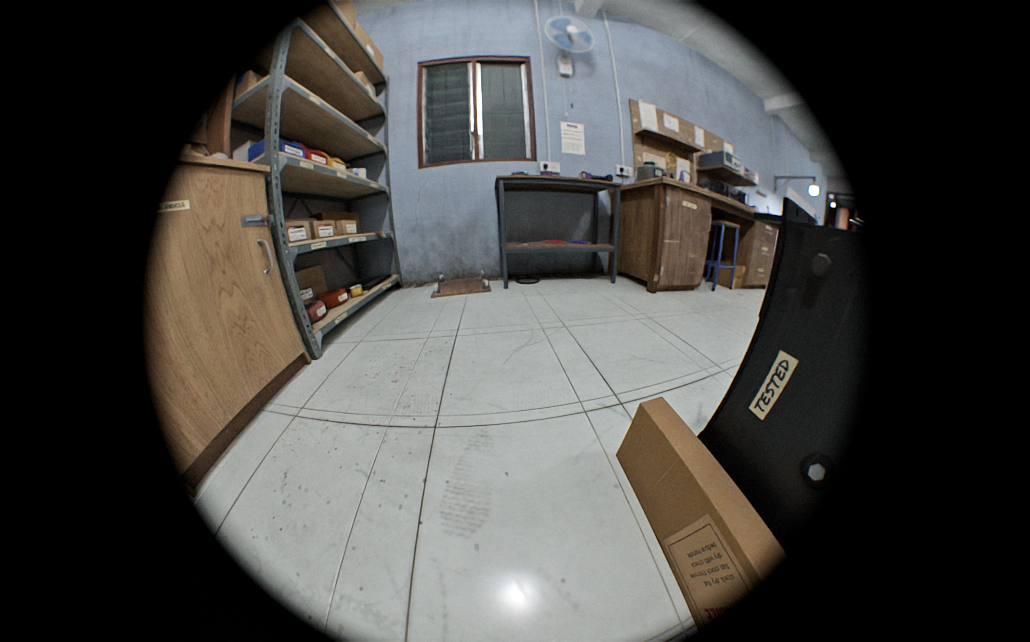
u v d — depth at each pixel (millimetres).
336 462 348
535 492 328
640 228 1460
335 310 983
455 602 147
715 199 1127
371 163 1420
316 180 836
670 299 1275
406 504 294
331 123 750
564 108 1384
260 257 450
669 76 1161
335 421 462
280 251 549
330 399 539
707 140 1457
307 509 227
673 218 1171
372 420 485
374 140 1132
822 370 78
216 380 268
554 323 1015
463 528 264
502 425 491
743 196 1134
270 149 383
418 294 1597
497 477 362
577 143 1531
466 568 199
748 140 1402
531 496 321
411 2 683
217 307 293
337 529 214
